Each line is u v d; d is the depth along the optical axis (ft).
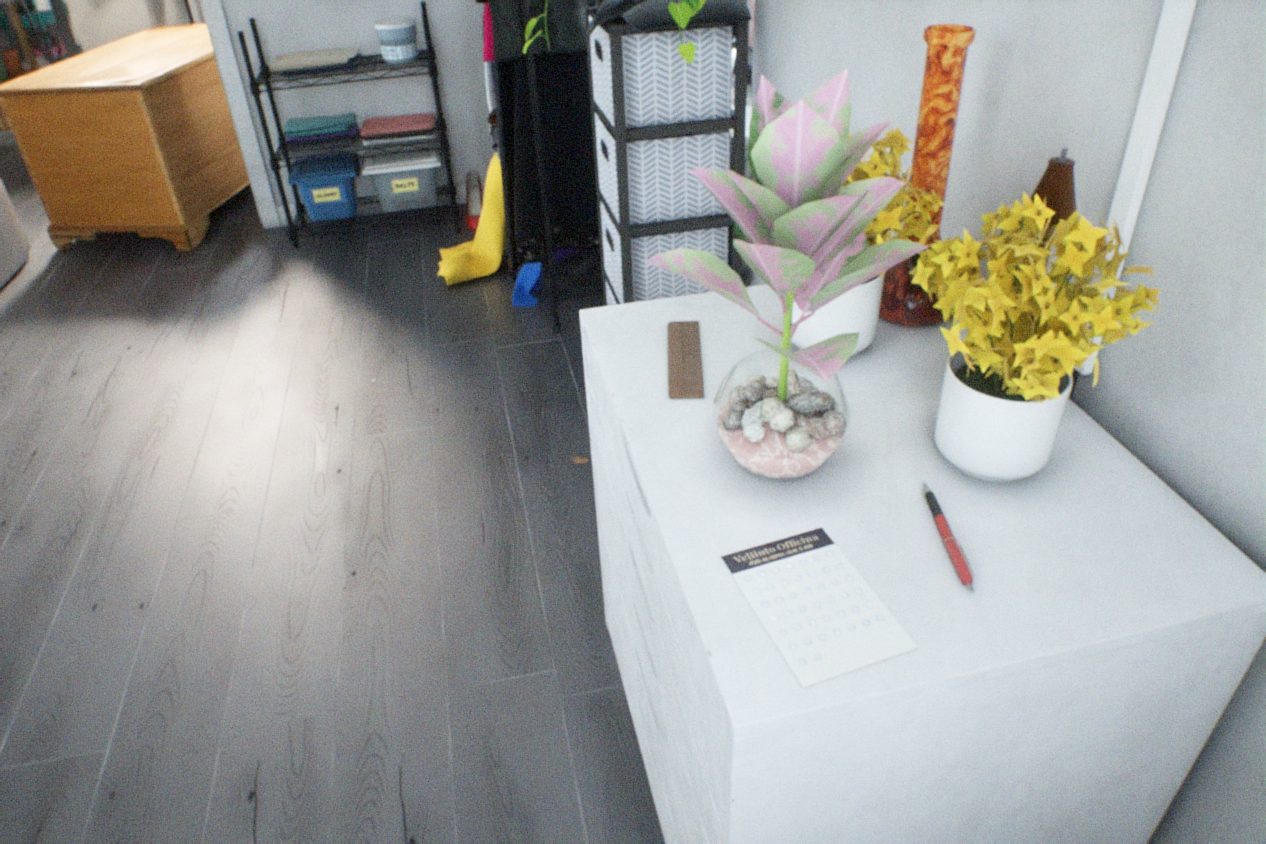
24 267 10.339
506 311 8.815
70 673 5.171
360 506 6.380
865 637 2.227
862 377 3.243
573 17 6.910
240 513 6.364
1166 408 2.732
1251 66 2.225
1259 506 2.430
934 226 3.150
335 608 5.551
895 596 2.343
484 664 5.139
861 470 2.792
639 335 3.569
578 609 5.471
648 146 5.927
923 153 3.254
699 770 2.621
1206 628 2.270
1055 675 2.223
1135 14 2.583
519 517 6.213
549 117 7.419
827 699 2.080
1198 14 2.359
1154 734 2.539
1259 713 2.529
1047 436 2.588
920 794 2.410
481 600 5.565
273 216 10.885
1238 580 2.327
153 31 12.043
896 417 3.025
